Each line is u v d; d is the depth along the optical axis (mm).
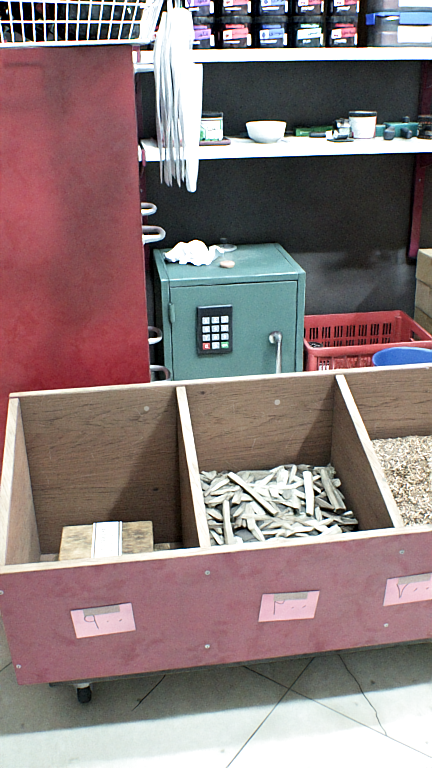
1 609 1023
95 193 1243
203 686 1265
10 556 1052
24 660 1089
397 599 1128
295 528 1212
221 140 2014
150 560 1010
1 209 1232
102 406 1284
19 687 1267
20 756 1139
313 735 1168
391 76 2237
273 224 2373
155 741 1163
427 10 1945
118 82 1178
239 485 1307
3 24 1146
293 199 2350
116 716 1209
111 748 1152
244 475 1344
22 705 1231
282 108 2233
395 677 1274
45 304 1307
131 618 1067
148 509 1380
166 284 2020
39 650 1081
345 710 1212
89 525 1334
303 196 2350
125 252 1290
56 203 1241
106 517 1375
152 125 2202
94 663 1114
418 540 1063
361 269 2475
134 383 1391
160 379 2403
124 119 1202
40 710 1222
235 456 1360
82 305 1317
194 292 2042
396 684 1260
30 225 1249
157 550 1330
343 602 1115
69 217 1253
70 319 1325
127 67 1171
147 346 1365
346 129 2020
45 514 1355
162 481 1360
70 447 1307
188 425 1218
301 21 1884
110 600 1042
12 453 1161
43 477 1324
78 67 1161
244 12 1855
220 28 1886
